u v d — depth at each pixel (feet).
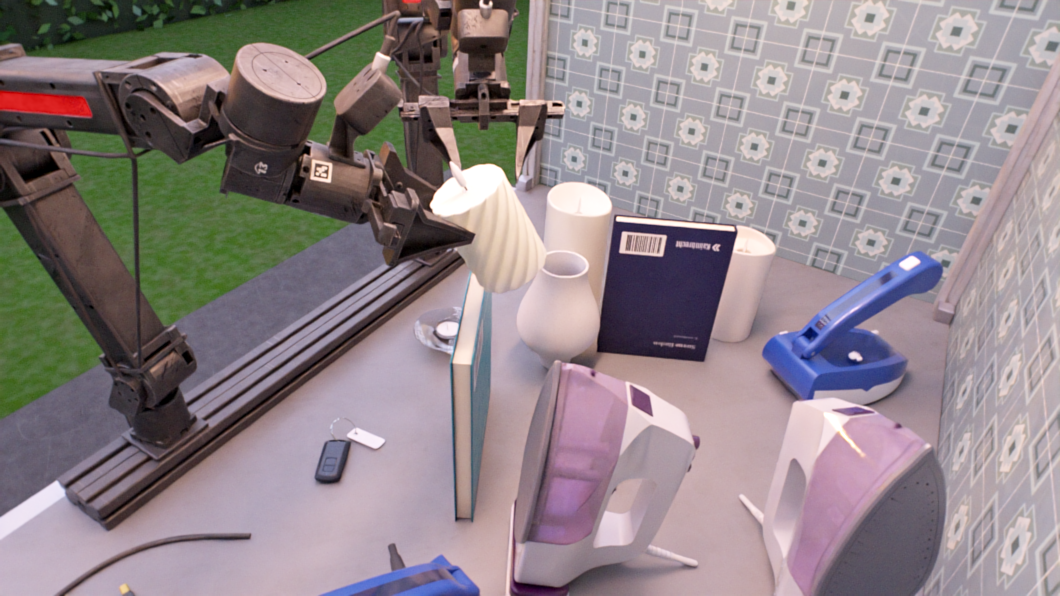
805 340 3.038
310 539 2.448
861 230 3.986
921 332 3.729
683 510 2.644
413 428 2.927
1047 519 1.653
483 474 2.739
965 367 3.059
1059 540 1.551
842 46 3.568
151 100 1.560
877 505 1.746
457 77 2.237
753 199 4.241
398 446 2.838
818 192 4.008
